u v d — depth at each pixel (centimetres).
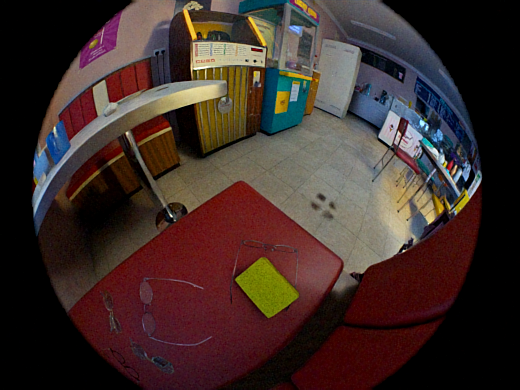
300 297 22.9
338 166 134.7
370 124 334.0
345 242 78.8
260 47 79.9
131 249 62.0
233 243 30.3
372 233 82.8
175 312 18.1
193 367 9.5
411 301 5.3
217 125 110.7
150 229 74.2
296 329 18.2
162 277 22.6
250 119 133.7
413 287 6.7
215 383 7.1
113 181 66.5
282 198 100.3
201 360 11.5
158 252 26.2
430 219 90.9
